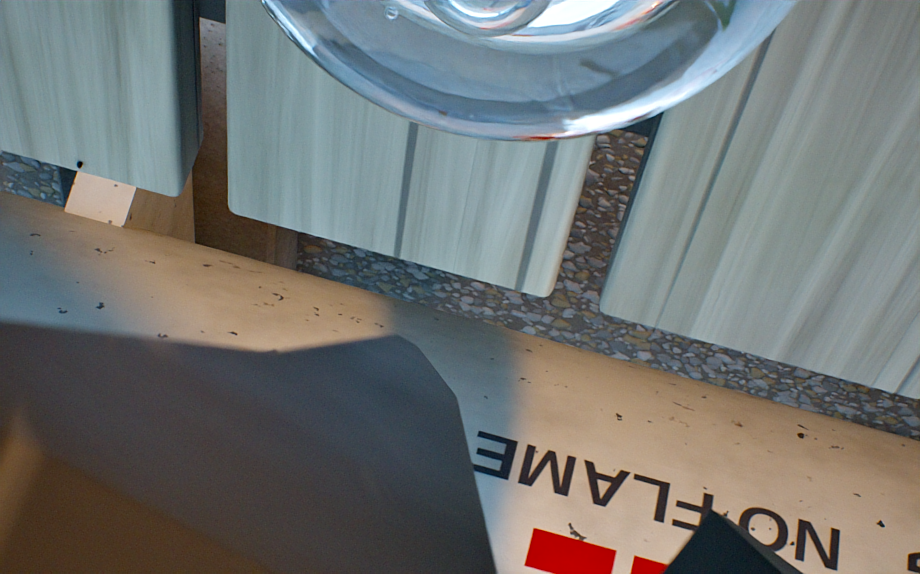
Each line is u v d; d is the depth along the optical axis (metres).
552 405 1.497
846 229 0.462
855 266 0.474
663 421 1.512
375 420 0.083
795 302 0.495
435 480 0.076
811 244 0.471
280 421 0.070
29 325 0.061
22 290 1.477
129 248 1.576
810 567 1.407
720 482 1.457
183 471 0.053
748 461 1.489
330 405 0.080
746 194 0.460
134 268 1.542
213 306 1.513
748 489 1.457
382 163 0.488
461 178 0.485
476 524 0.072
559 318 2.145
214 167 1.863
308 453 0.067
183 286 1.532
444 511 0.071
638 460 1.459
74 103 0.500
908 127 0.424
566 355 1.603
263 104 0.479
